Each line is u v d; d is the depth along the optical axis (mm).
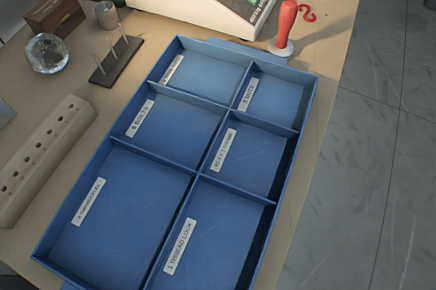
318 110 438
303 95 447
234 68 475
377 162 1353
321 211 1244
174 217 357
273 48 478
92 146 412
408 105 1518
